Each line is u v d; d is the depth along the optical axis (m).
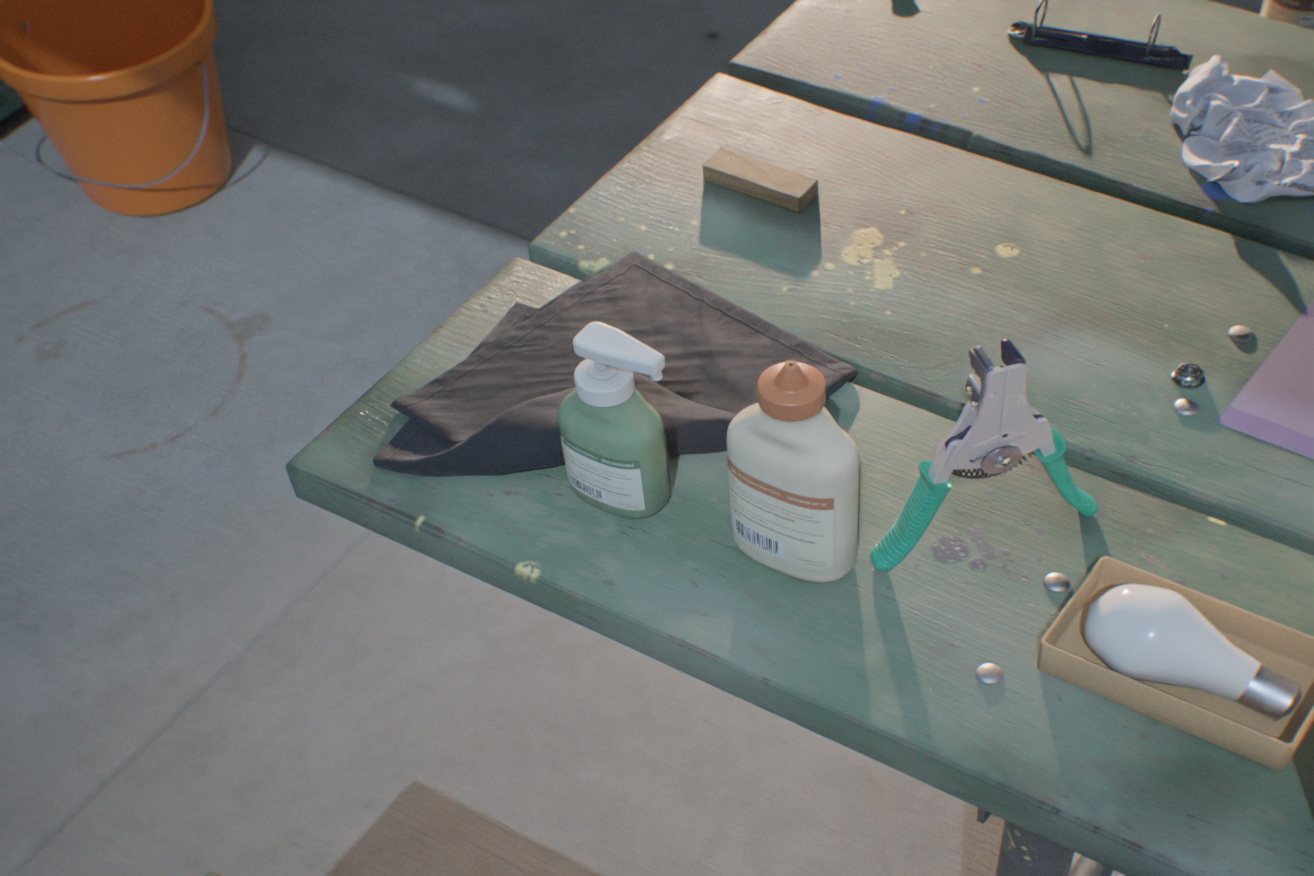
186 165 2.418
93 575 2.086
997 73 1.415
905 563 1.116
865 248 1.297
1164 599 1.020
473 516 1.157
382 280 2.375
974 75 1.415
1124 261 1.275
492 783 1.884
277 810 1.877
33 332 2.345
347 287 2.370
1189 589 1.058
